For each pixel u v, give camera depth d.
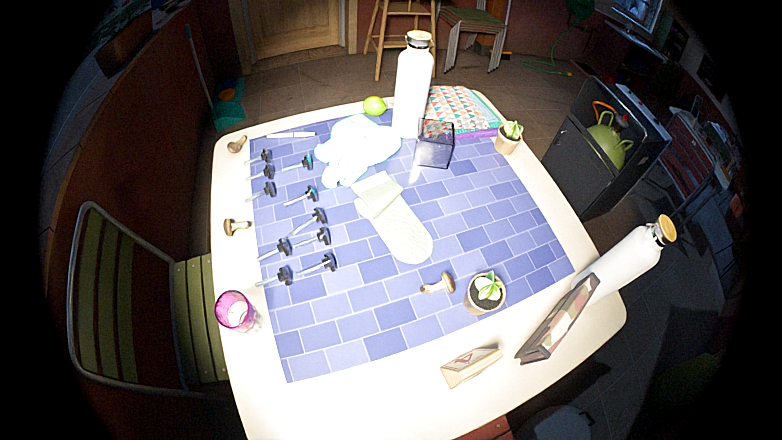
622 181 1.128
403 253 0.531
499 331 0.469
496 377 0.425
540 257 0.551
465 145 0.699
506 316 0.484
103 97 0.541
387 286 0.500
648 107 2.849
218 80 2.038
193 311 0.698
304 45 2.331
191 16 1.314
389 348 0.443
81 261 0.364
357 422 0.374
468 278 0.518
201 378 0.599
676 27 2.254
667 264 1.439
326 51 2.365
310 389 0.396
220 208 0.553
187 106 1.423
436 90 0.723
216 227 0.529
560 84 2.500
